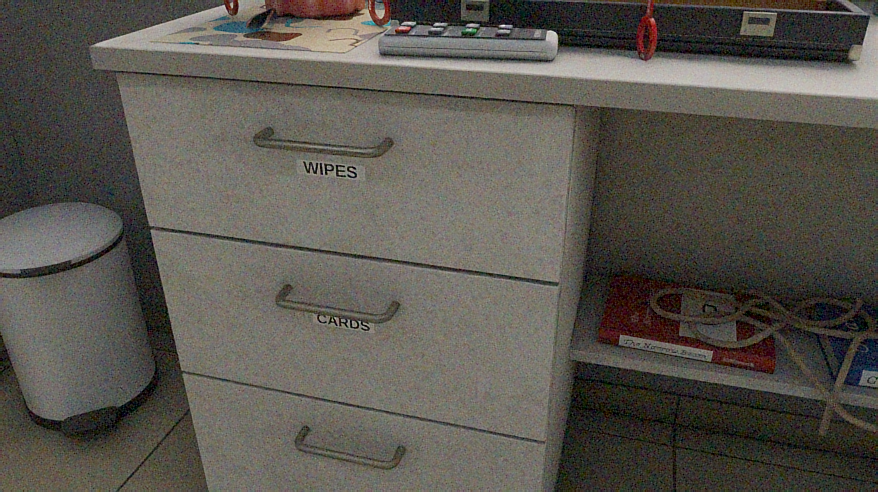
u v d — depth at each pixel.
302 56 0.650
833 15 0.604
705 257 1.132
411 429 0.839
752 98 0.551
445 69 0.610
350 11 0.831
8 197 1.474
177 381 1.447
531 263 0.691
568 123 0.618
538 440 0.800
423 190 0.688
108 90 1.351
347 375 0.828
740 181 1.061
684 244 1.132
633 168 1.099
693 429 1.316
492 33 0.642
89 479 1.211
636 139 1.077
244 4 0.916
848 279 1.083
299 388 0.860
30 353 1.234
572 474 1.220
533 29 0.658
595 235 1.168
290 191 0.732
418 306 0.753
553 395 0.797
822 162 1.016
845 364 0.919
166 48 0.684
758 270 1.117
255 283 0.803
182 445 1.284
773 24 0.616
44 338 1.218
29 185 1.523
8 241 1.184
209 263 0.808
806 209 1.053
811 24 0.612
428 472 0.864
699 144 1.054
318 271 0.769
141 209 1.464
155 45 0.697
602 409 1.357
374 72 0.629
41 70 1.374
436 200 0.689
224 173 0.745
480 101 0.631
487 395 0.783
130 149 1.401
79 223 1.239
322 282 0.775
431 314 0.753
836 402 0.915
